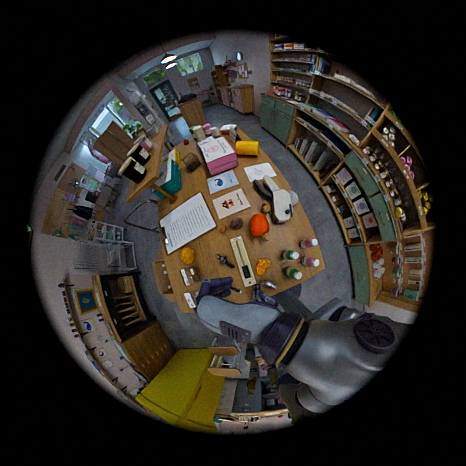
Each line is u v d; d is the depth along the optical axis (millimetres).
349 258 873
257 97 1173
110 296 638
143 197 1730
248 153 462
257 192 442
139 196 1781
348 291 780
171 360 659
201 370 511
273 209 385
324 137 593
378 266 393
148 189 1744
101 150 743
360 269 628
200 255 432
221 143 422
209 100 2292
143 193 1762
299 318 66
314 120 640
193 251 433
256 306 90
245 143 420
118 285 1051
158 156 291
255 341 71
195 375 421
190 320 1108
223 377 555
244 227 423
